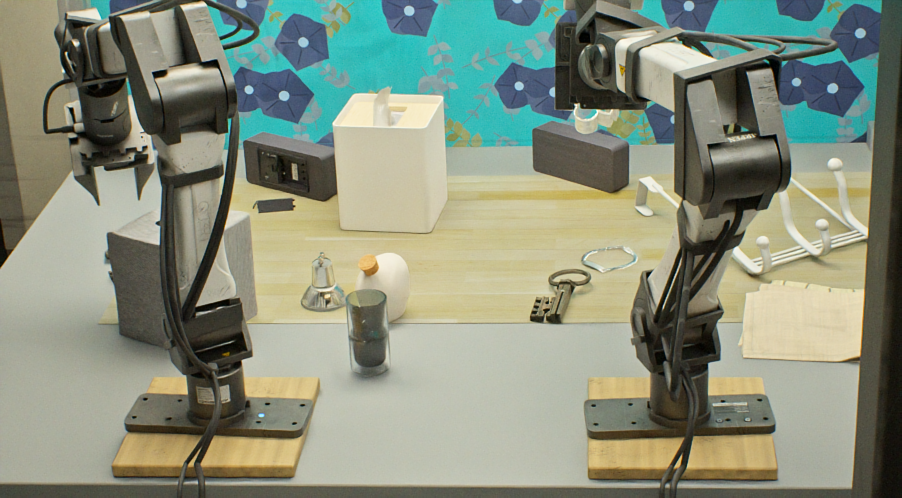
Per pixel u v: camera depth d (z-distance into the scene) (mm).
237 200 2533
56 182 3870
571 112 2660
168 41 1791
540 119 2668
